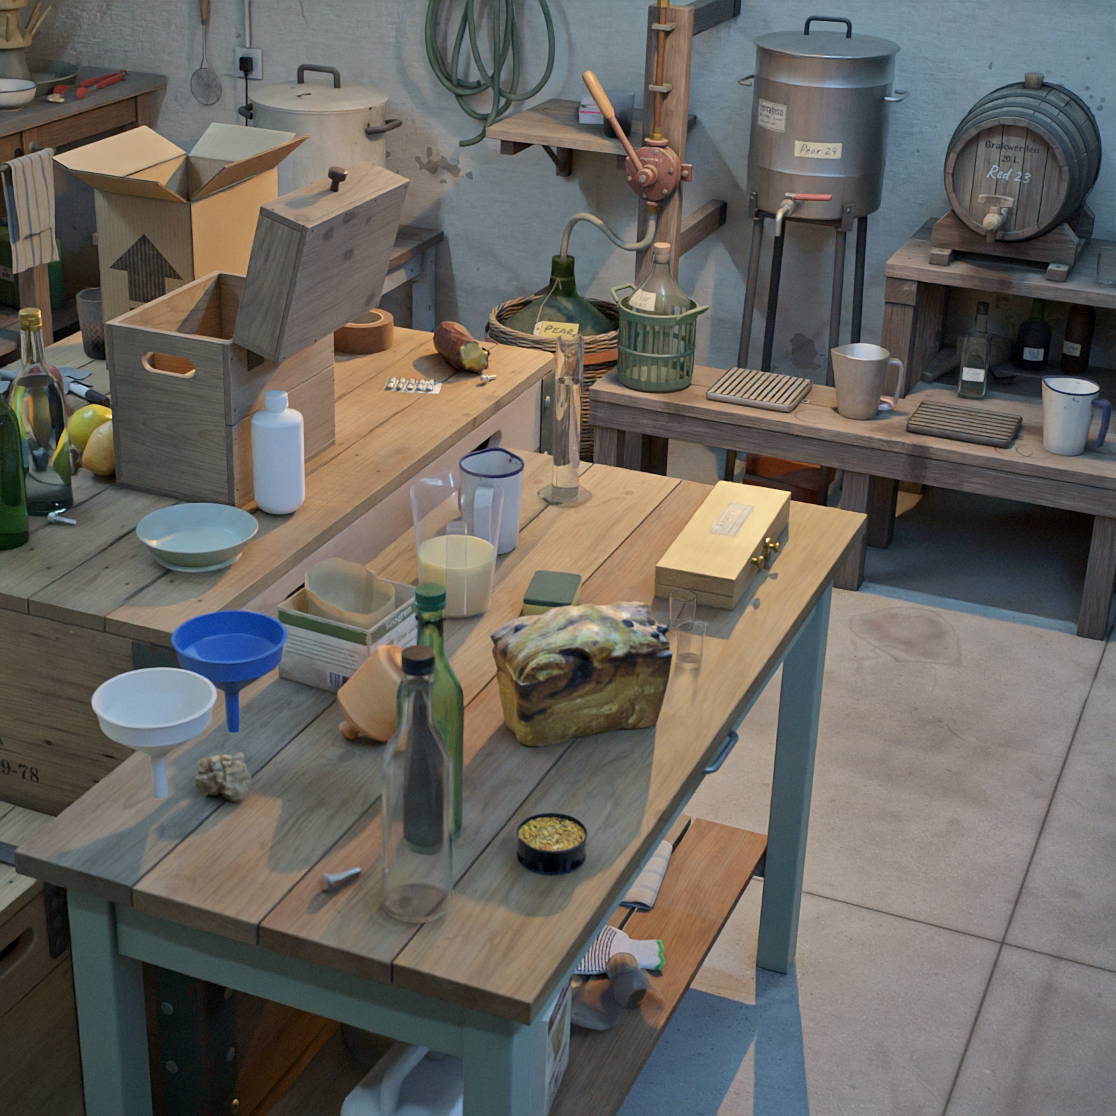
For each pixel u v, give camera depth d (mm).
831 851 3522
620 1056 2640
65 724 2486
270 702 2333
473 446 3086
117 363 2681
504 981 1852
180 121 5664
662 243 4500
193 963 2052
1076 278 4393
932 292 4856
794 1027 3060
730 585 2584
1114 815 3663
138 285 3123
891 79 4504
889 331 4535
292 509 2683
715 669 2445
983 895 3408
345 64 5383
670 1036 3030
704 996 3125
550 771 2207
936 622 4391
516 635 2237
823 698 4048
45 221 5051
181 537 2581
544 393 3326
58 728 2494
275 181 3255
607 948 2839
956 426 4347
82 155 3145
